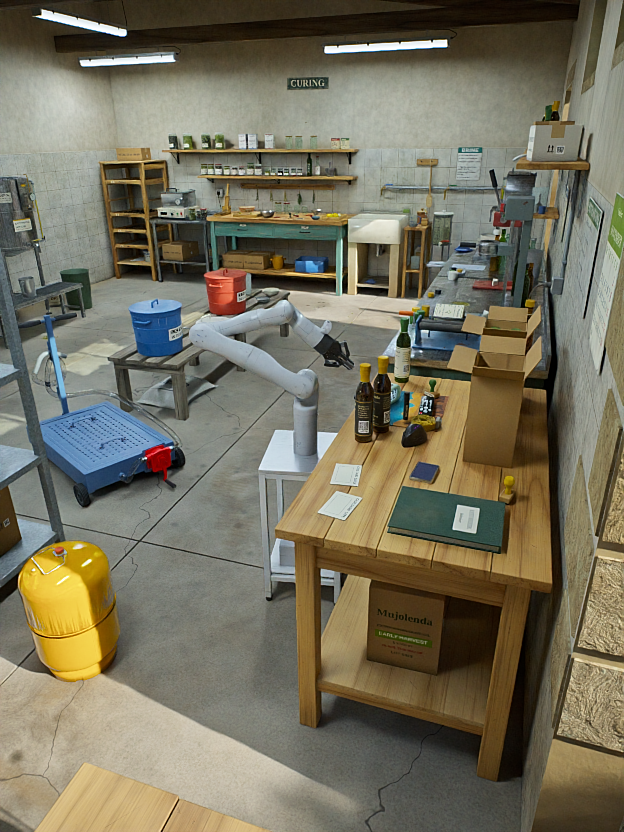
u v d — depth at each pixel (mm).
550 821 1430
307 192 7509
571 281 2361
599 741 1278
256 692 2103
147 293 7431
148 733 1963
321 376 4829
